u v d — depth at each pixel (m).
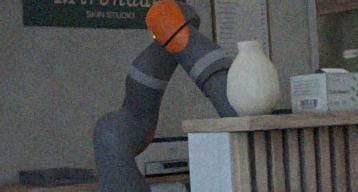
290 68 4.682
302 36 4.753
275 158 1.569
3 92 3.677
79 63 3.908
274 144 1.570
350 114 1.601
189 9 2.295
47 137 3.785
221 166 1.557
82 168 3.591
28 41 3.765
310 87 1.712
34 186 3.432
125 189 2.327
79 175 3.619
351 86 1.726
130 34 4.083
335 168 1.665
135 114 2.389
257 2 4.557
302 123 1.527
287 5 4.703
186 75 4.261
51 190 3.311
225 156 1.544
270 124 1.482
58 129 3.820
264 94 1.595
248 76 1.598
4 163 3.656
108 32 4.011
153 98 2.340
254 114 1.612
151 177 3.602
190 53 2.207
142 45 4.119
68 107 3.858
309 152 1.621
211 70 2.180
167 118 4.174
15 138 3.695
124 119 2.340
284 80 4.649
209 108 4.331
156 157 3.639
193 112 4.270
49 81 3.811
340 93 1.701
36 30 3.792
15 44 3.727
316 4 6.114
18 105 3.714
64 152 3.829
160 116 4.150
